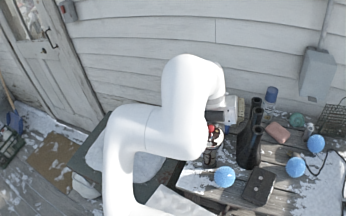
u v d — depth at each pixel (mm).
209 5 640
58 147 1826
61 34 1041
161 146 290
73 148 1793
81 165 961
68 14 881
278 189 560
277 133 678
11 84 2252
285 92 737
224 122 570
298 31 562
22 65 1637
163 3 707
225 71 810
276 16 561
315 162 586
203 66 276
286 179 570
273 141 687
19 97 2434
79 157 1001
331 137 647
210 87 290
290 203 510
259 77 755
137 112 311
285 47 616
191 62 272
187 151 279
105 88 1271
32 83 1785
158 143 290
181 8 691
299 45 587
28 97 2200
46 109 2064
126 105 334
